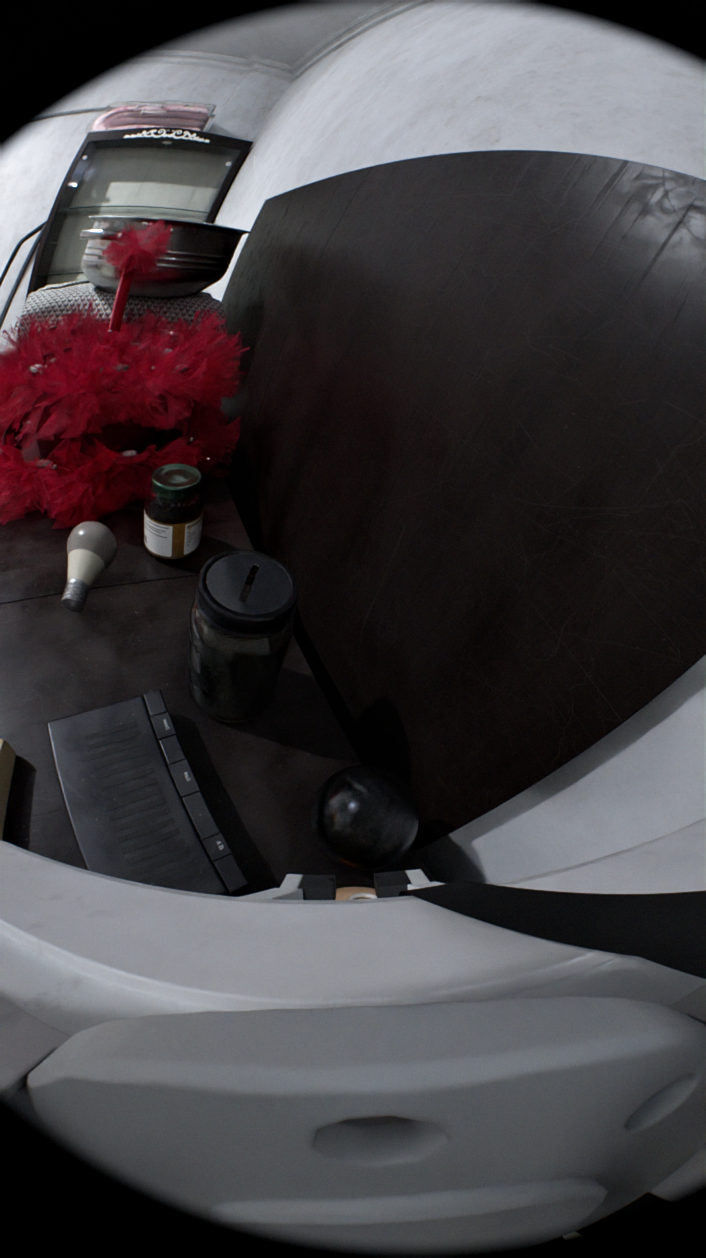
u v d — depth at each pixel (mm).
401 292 296
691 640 183
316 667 497
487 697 298
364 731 434
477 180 199
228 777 281
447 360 275
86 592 296
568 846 283
